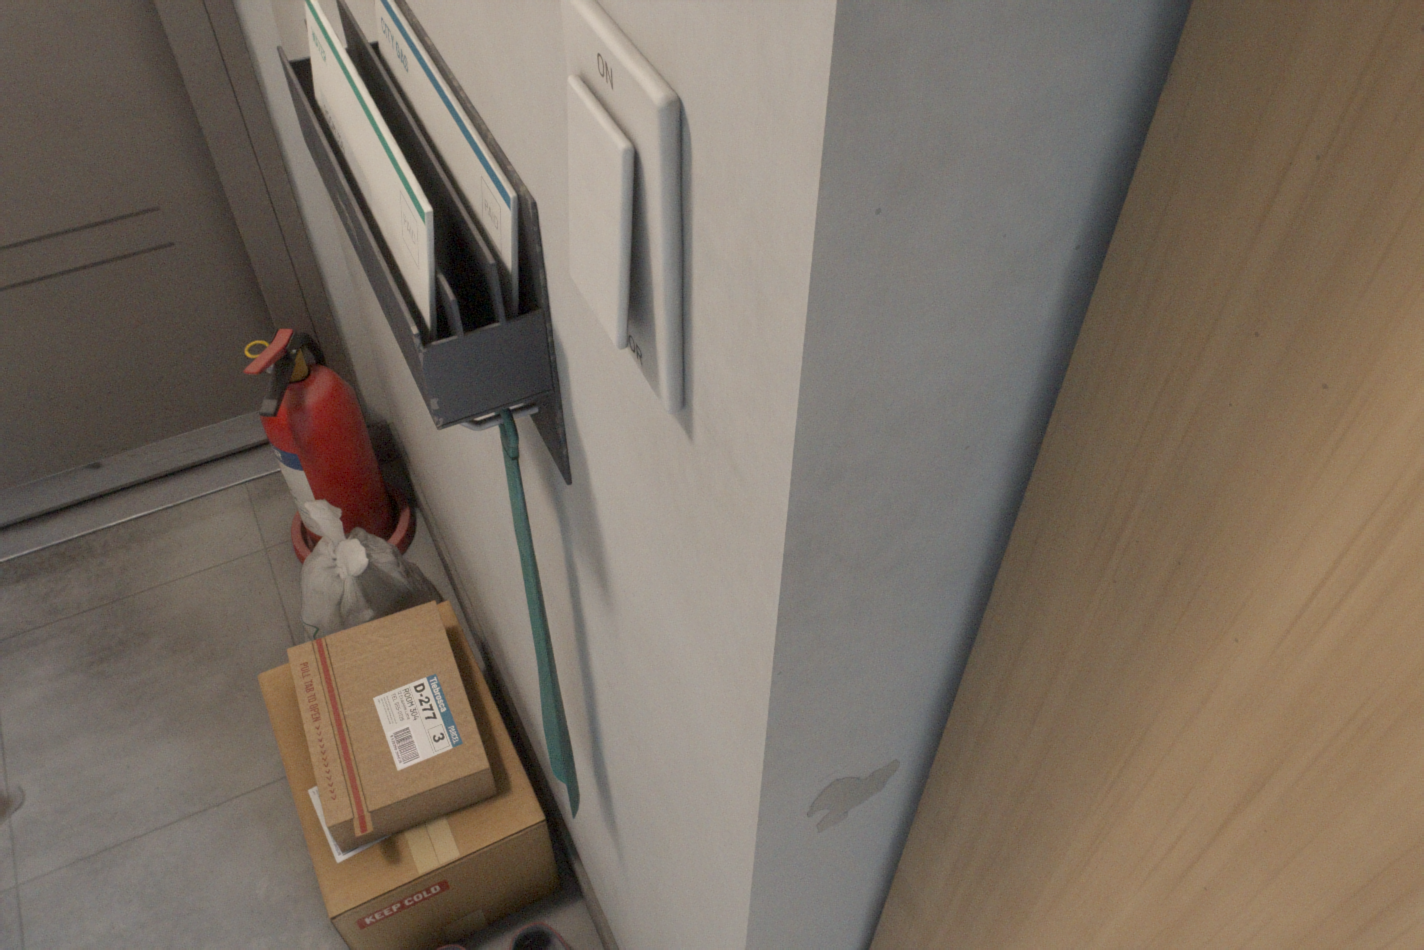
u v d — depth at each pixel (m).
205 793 1.546
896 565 0.388
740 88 0.267
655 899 0.890
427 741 1.289
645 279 0.359
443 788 1.263
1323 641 0.269
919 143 0.253
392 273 0.581
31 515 1.831
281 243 1.551
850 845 0.577
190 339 1.736
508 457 0.639
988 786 0.462
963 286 0.296
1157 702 0.337
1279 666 0.285
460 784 1.272
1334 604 0.262
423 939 1.373
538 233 0.496
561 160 0.427
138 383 1.749
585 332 0.483
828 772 0.493
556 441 0.609
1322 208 0.229
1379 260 0.222
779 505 0.338
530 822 1.301
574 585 0.735
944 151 0.258
